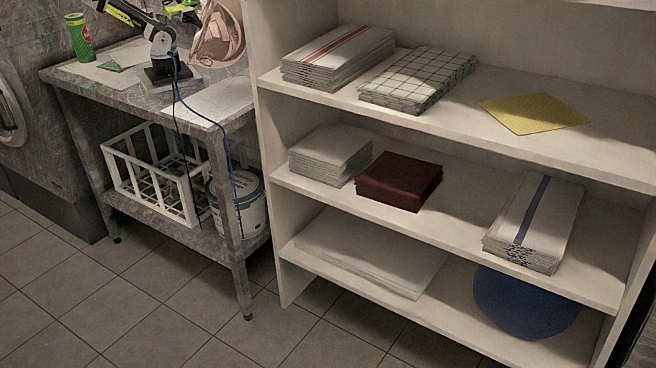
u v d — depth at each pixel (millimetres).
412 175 1514
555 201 1366
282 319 1983
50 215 2514
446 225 1401
